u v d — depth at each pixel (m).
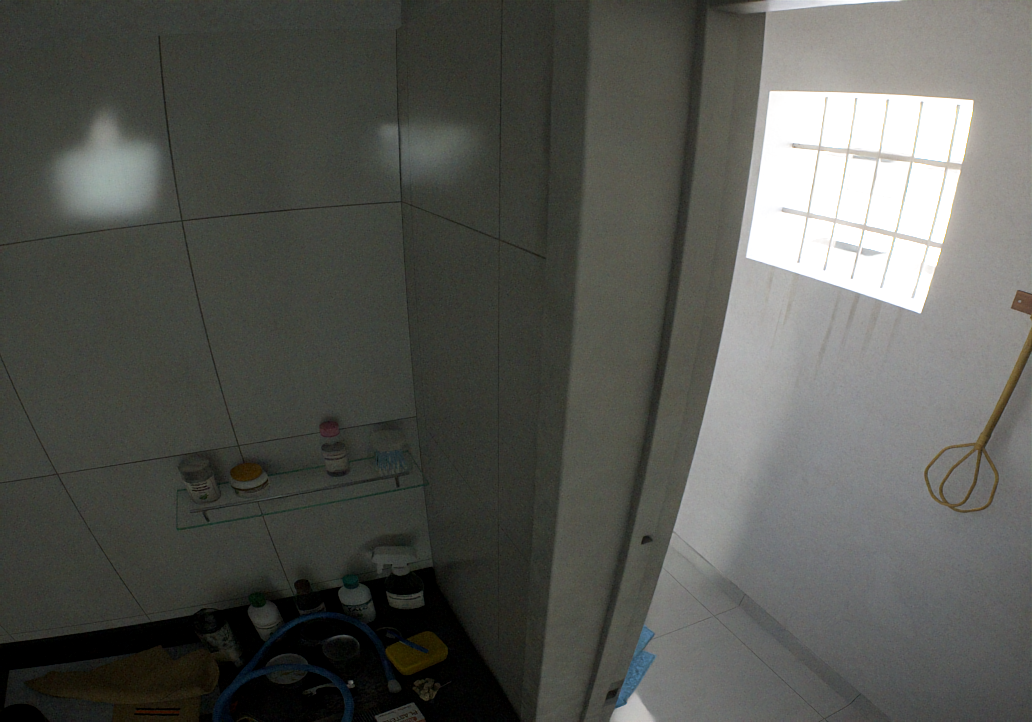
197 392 0.885
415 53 0.672
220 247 0.790
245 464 0.954
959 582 1.284
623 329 0.476
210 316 0.834
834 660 1.712
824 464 1.663
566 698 0.815
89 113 0.626
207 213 0.758
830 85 1.312
